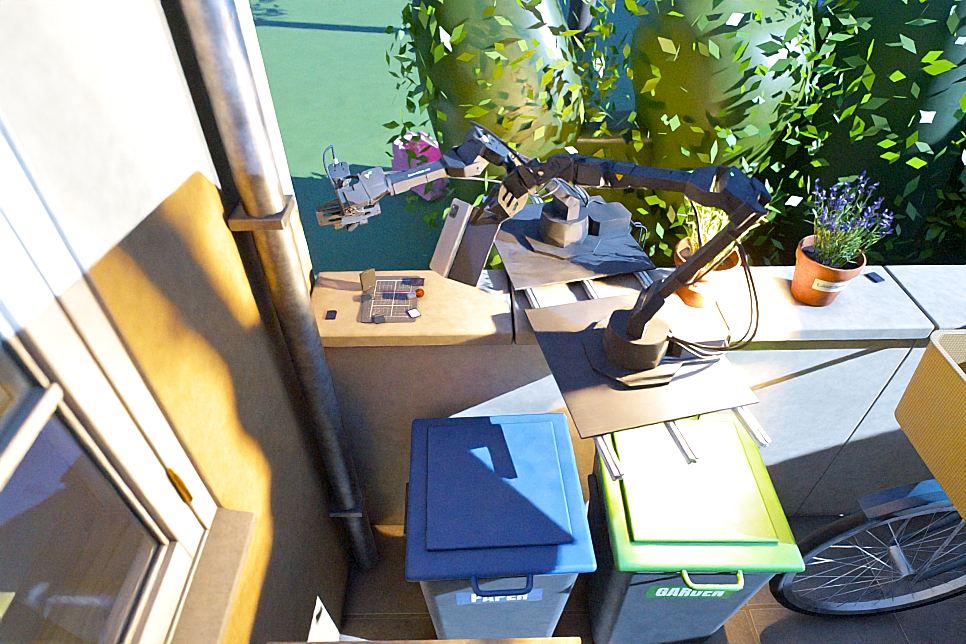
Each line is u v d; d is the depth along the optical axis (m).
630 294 1.395
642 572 1.220
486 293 1.441
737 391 1.162
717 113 2.181
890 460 1.762
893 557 1.512
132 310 0.691
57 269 0.575
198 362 0.858
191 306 0.839
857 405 1.576
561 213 1.512
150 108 0.733
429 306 1.404
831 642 1.675
